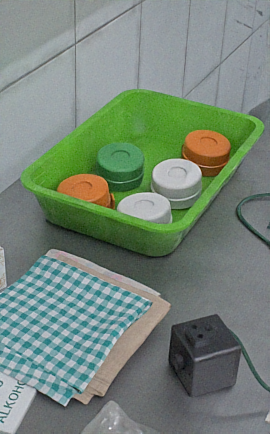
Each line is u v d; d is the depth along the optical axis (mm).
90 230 850
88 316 730
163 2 1224
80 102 1064
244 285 804
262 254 850
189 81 1447
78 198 857
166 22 1259
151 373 695
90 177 890
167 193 896
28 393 662
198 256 842
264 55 1887
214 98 1621
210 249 854
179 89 1410
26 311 732
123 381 685
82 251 842
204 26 1432
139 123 1061
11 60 876
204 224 894
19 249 841
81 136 948
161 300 745
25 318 724
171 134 1049
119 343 703
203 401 669
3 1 828
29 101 939
